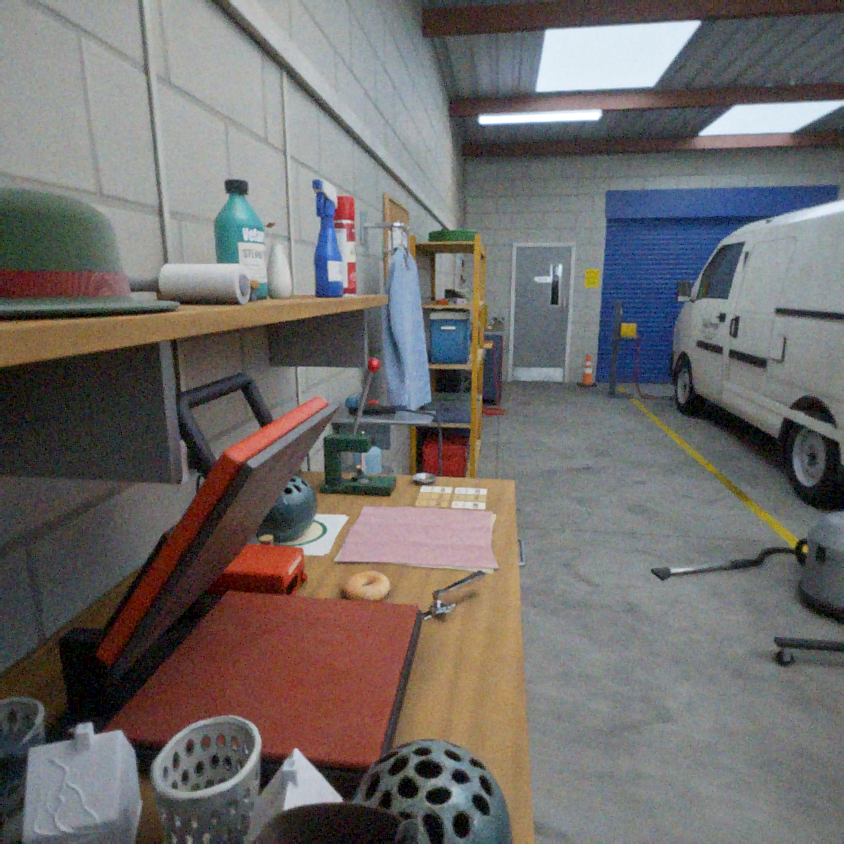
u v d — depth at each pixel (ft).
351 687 2.478
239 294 2.463
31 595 2.555
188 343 3.748
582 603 8.933
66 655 2.341
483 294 15.972
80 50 2.748
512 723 2.465
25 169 2.447
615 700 6.855
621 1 12.466
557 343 28.752
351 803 1.392
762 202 26.136
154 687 2.480
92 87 2.822
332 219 3.862
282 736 2.211
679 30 14.231
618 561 10.293
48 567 2.641
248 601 3.149
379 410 7.116
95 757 1.826
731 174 26.101
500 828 1.615
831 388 11.971
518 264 28.168
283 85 5.128
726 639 8.042
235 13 4.138
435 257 15.926
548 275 28.096
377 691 2.454
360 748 2.154
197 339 3.866
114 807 1.791
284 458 2.349
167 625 2.444
